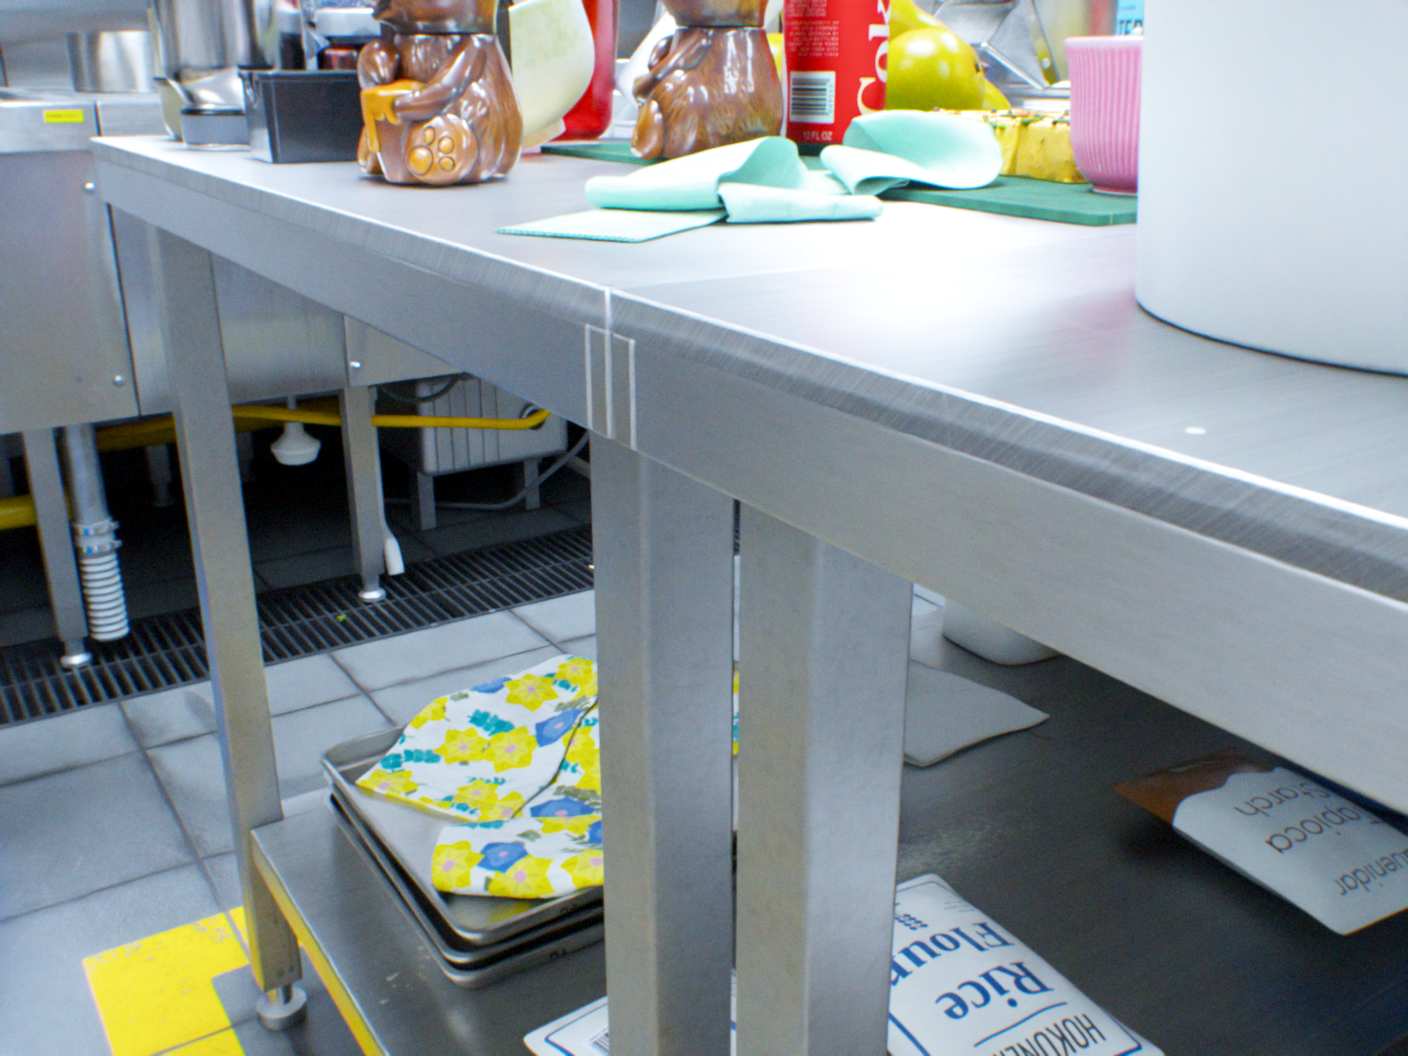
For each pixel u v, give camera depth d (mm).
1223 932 1032
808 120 772
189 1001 1283
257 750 1152
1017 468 253
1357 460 219
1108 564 239
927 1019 868
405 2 629
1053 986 897
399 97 630
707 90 712
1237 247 296
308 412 2120
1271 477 210
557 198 603
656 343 358
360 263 545
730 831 501
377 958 1001
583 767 1147
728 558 462
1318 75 269
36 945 1362
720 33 711
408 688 1911
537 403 428
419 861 1047
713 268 410
